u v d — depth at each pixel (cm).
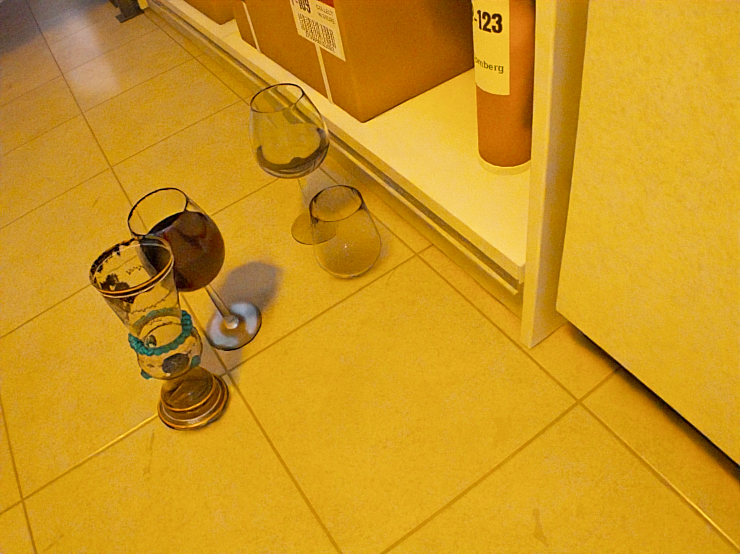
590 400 61.2
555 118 42.8
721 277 36.2
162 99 122.5
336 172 94.5
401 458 60.5
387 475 59.5
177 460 64.3
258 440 64.5
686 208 35.9
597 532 52.1
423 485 58.2
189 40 141.9
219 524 58.6
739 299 35.7
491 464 58.4
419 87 79.2
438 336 70.0
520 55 54.8
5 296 88.3
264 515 58.6
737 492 51.7
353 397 66.4
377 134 75.6
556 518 53.7
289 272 81.1
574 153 47.1
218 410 66.3
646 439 57.2
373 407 65.1
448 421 62.5
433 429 62.1
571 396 61.9
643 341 47.3
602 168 40.9
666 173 35.8
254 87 113.3
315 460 61.9
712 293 37.6
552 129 43.4
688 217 36.1
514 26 52.4
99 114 123.7
